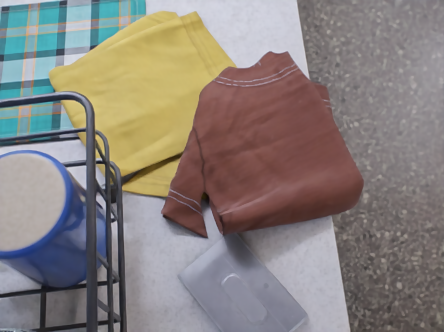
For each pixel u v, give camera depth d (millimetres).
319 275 432
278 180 456
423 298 1295
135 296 435
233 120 478
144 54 515
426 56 1569
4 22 553
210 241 449
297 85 494
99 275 443
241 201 449
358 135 1480
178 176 459
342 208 450
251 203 438
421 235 1357
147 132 485
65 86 496
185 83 503
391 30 1614
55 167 354
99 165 472
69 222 346
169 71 509
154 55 516
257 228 437
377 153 1455
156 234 455
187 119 490
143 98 496
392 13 1639
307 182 446
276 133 476
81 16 550
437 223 1367
